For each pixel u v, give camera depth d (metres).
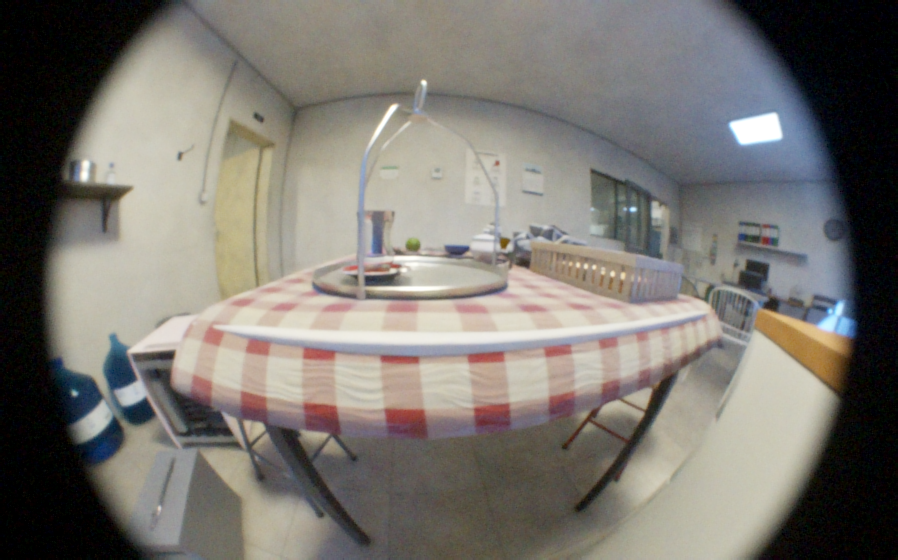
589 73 1.191
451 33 1.023
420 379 0.145
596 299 0.262
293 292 0.240
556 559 0.268
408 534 0.397
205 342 0.113
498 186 2.500
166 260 0.639
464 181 2.448
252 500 0.323
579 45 0.868
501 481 0.617
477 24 0.892
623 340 0.174
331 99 1.894
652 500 0.140
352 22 0.750
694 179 2.227
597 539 0.200
